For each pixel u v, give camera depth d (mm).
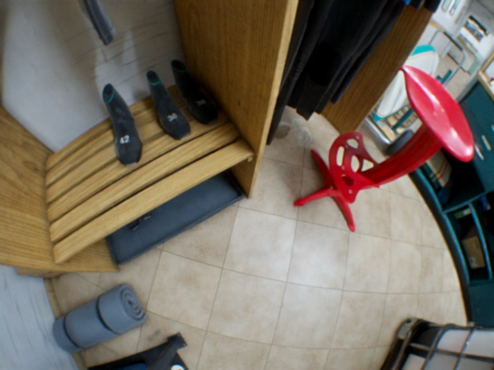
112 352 690
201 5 373
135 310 729
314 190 1041
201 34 477
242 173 869
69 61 456
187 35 574
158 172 582
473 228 706
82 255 635
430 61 723
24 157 468
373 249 909
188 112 675
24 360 271
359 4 357
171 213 982
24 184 439
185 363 703
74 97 587
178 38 652
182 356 717
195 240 938
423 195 1032
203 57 565
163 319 787
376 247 913
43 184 556
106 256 813
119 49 553
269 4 217
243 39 332
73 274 837
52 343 523
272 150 1135
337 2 417
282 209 1000
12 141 404
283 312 807
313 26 350
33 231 417
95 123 760
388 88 759
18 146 439
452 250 847
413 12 340
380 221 969
